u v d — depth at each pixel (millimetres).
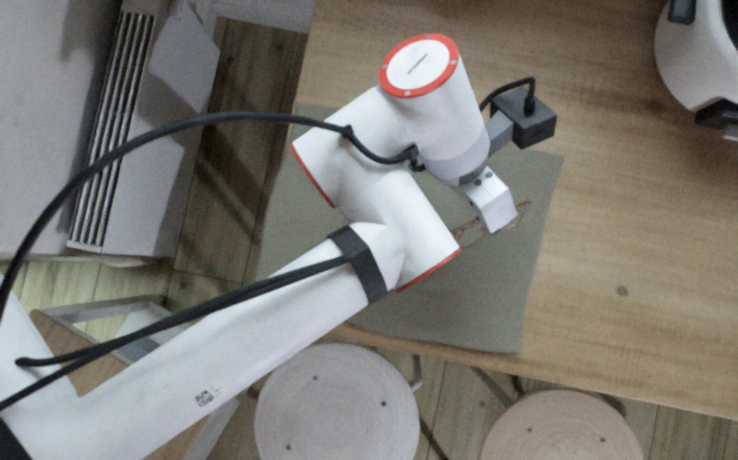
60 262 1621
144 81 1089
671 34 821
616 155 891
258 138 1638
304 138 596
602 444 1155
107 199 1067
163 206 1315
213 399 536
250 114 467
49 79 962
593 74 897
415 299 878
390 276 577
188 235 1625
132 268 1620
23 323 534
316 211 884
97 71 1106
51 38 945
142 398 515
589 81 896
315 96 895
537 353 876
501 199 666
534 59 898
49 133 993
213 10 1612
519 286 878
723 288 881
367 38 899
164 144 1247
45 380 476
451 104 577
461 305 878
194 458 1449
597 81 896
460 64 568
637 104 895
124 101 1084
